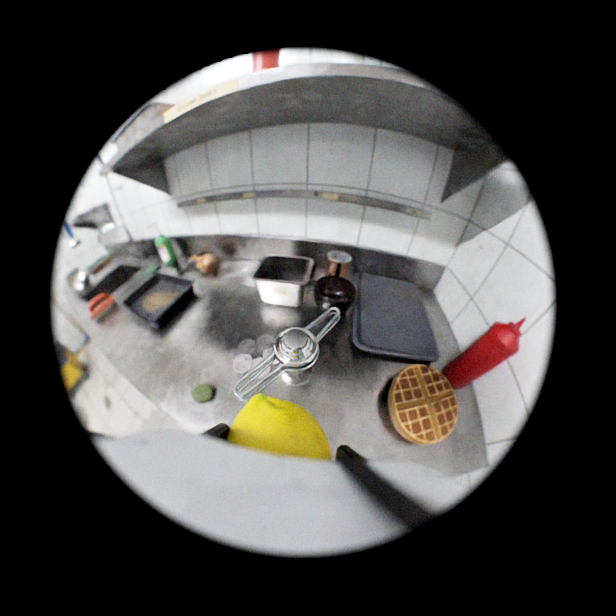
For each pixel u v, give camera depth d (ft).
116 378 2.983
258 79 0.368
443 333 1.334
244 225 1.967
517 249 0.613
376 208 1.474
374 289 1.813
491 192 0.777
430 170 1.023
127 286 1.846
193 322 1.397
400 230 1.553
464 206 1.101
